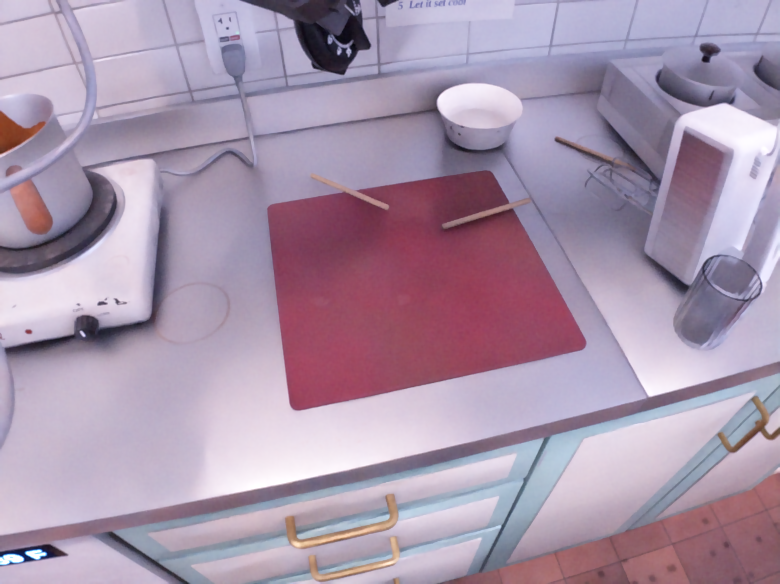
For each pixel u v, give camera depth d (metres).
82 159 0.841
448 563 0.994
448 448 0.539
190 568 0.697
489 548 0.989
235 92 0.854
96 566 0.631
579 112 0.928
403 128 0.898
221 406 0.569
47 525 0.485
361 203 0.771
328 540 0.593
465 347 0.610
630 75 0.808
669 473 0.885
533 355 0.601
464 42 0.877
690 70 0.743
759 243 0.555
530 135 0.882
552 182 0.801
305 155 0.854
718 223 0.578
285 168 0.833
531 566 1.276
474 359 0.599
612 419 0.589
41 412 0.564
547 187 0.794
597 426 0.628
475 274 0.680
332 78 0.875
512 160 0.837
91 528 0.503
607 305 0.649
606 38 0.925
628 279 0.675
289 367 0.596
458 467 0.614
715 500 1.237
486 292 0.661
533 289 0.663
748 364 0.590
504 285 0.668
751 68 0.835
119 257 0.620
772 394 0.719
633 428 0.657
